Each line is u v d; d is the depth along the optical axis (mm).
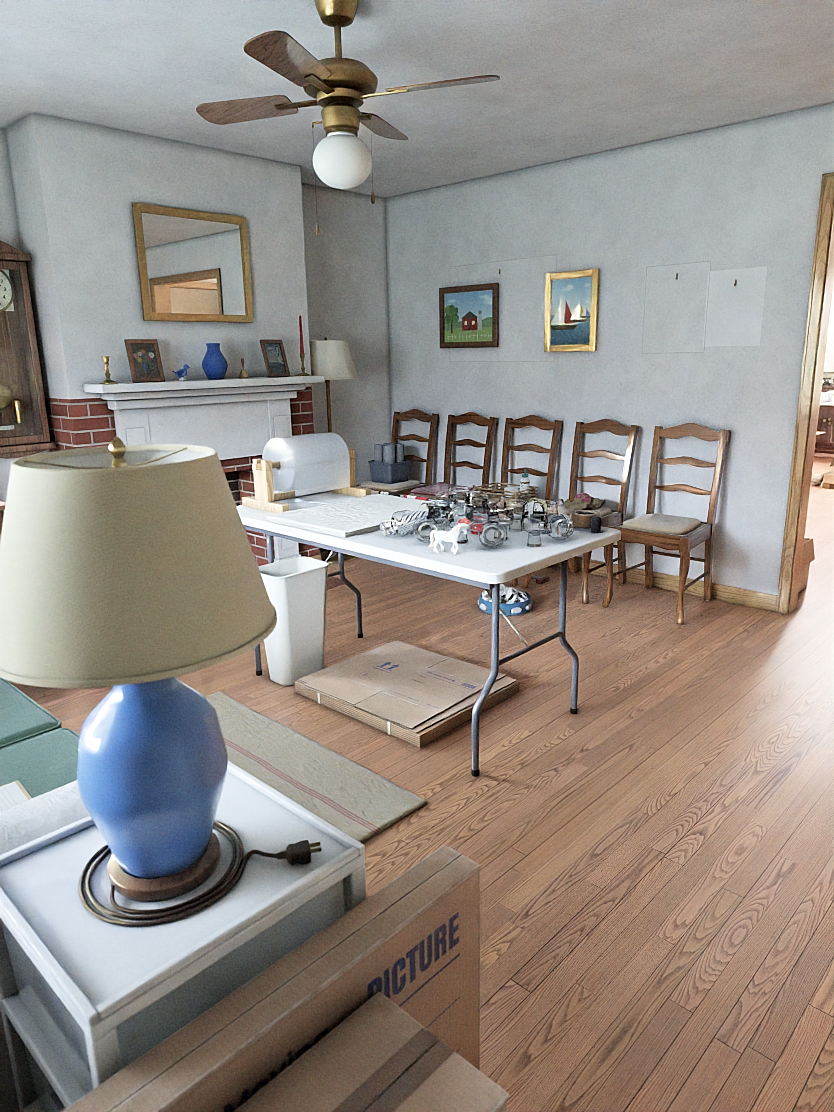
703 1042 1549
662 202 4064
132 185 3766
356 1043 922
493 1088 863
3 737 1946
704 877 2032
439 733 2795
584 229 4402
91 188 3628
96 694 3202
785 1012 1616
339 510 3058
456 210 4998
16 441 3748
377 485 5339
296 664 3244
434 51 2785
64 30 2555
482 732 2827
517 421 4908
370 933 1015
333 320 5243
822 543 5462
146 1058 840
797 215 3636
